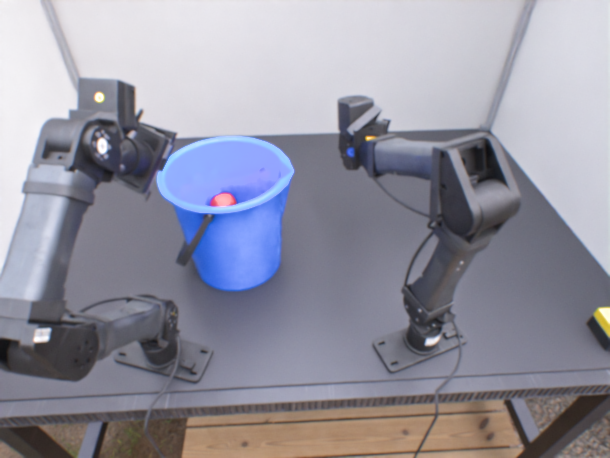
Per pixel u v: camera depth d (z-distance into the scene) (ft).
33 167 1.480
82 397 2.466
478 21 4.055
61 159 1.503
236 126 4.702
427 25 4.055
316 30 4.033
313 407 2.509
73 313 1.815
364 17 3.974
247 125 4.701
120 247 3.407
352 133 2.477
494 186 1.775
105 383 2.513
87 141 1.511
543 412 4.916
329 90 4.465
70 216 1.495
